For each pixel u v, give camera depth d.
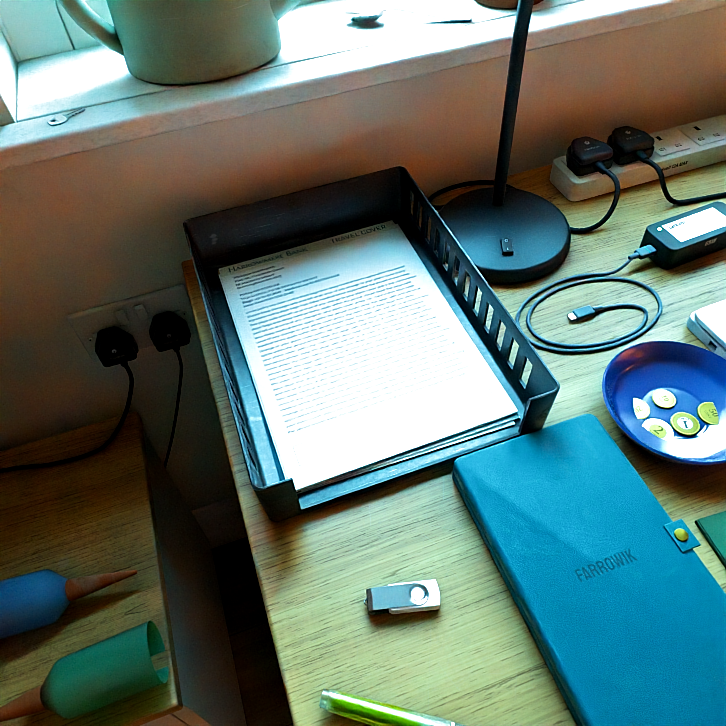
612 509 0.466
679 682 0.390
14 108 0.592
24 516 0.786
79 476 0.819
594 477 0.484
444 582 0.464
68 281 0.723
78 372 0.829
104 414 0.904
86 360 0.819
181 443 1.014
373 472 0.522
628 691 0.389
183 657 0.744
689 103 0.846
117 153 0.633
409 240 0.711
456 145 0.767
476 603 0.453
